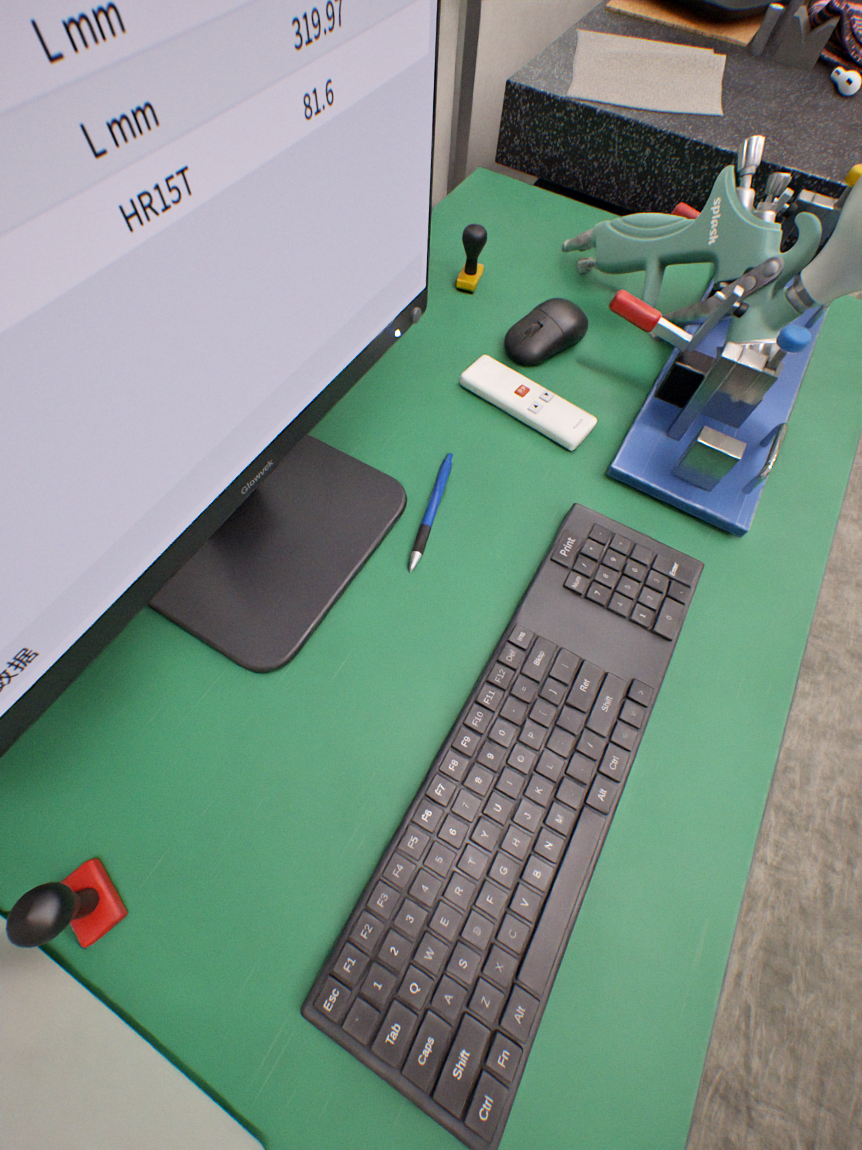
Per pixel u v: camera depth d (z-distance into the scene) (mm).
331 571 432
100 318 211
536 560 461
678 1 837
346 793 367
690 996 323
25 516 225
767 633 439
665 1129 296
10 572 232
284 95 236
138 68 182
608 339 603
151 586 325
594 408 550
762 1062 899
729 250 506
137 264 214
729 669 423
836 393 579
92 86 173
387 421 528
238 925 329
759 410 534
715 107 708
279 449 376
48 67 161
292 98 240
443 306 616
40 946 320
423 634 424
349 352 391
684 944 335
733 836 366
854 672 1233
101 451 243
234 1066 299
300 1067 300
